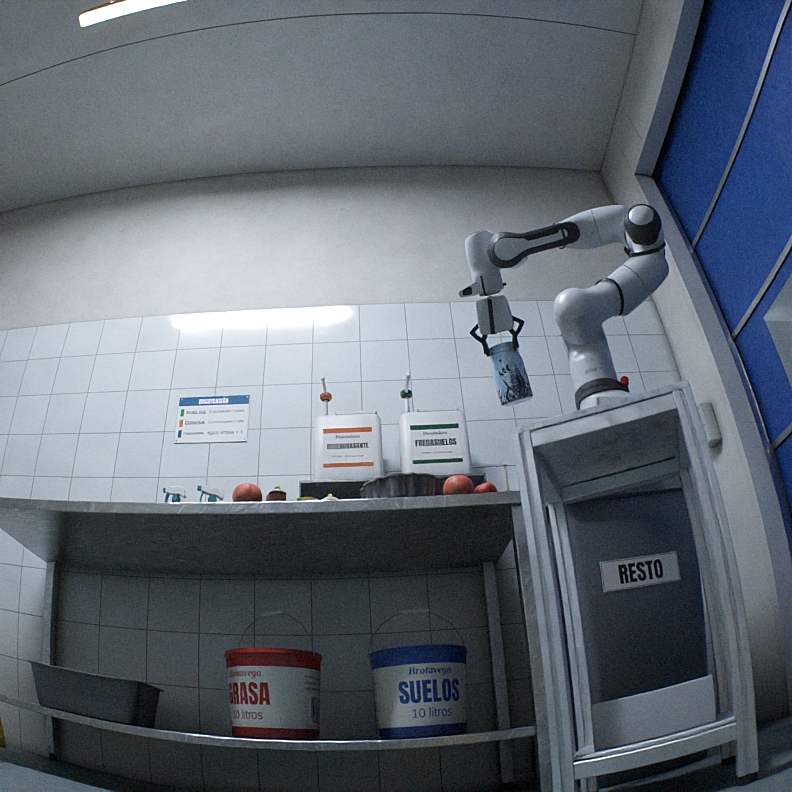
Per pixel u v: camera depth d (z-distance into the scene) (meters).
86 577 2.033
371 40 2.584
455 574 2.103
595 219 1.613
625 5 2.361
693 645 1.443
